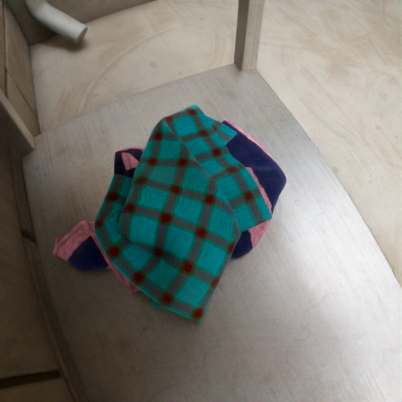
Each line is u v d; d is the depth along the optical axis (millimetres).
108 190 393
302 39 857
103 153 448
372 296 356
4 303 269
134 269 352
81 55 838
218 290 367
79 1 831
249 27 430
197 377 324
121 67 804
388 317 343
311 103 742
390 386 306
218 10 921
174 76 782
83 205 414
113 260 352
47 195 421
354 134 704
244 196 384
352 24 914
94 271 377
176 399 313
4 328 247
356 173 658
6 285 290
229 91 494
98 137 460
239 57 496
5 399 198
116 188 396
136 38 860
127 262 353
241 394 314
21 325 282
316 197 415
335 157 676
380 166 666
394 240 591
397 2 1003
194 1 949
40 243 392
